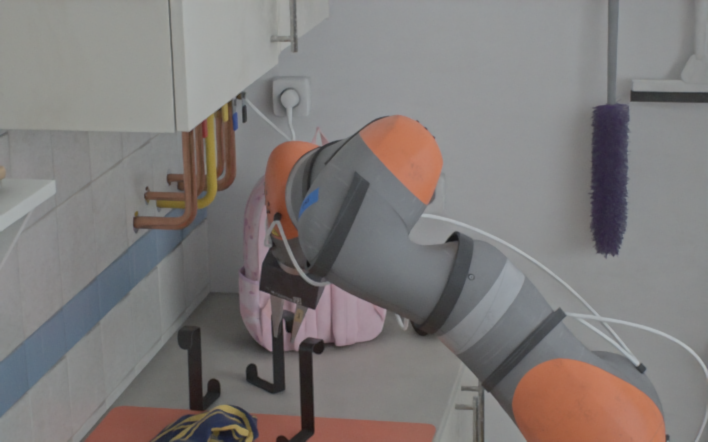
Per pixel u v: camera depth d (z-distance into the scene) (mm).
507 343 1952
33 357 2307
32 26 2060
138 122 2064
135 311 2754
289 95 3017
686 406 3076
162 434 2501
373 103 3049
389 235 1939
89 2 2036
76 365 2479
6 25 2067
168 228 2726
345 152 1963
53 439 2393
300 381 2483
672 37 2901
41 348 2336
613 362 2005
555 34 2944
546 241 3049
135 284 2750
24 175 2255
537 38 2952
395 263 1941
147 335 2823
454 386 2687
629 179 2916
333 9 3018
